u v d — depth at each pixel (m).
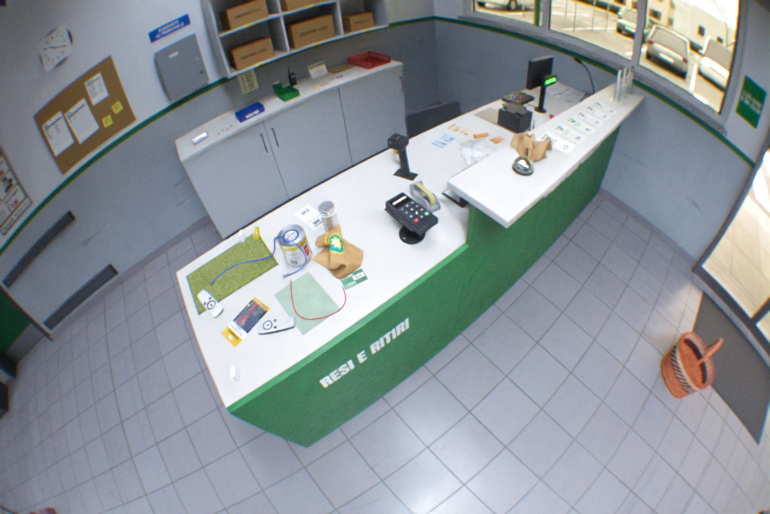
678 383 1.216
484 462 1.361
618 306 1.824
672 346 1.513
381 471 1.397
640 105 1.759
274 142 2.346
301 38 2.093
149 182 2.194
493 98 3.066
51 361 1.797
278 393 0.934
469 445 1.440
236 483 1.341
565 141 1.192
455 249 1.172
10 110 0.892
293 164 2.576
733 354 1.241
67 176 1.593
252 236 1.313
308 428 1.271
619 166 2.235
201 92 2.094
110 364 1.841
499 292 1.843
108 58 1.382
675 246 1.996
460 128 1.730
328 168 2.831
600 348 1.661
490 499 1.211
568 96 2.029
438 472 1.362
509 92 2.851
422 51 3.184
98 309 2.223
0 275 1.263
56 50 0.985
